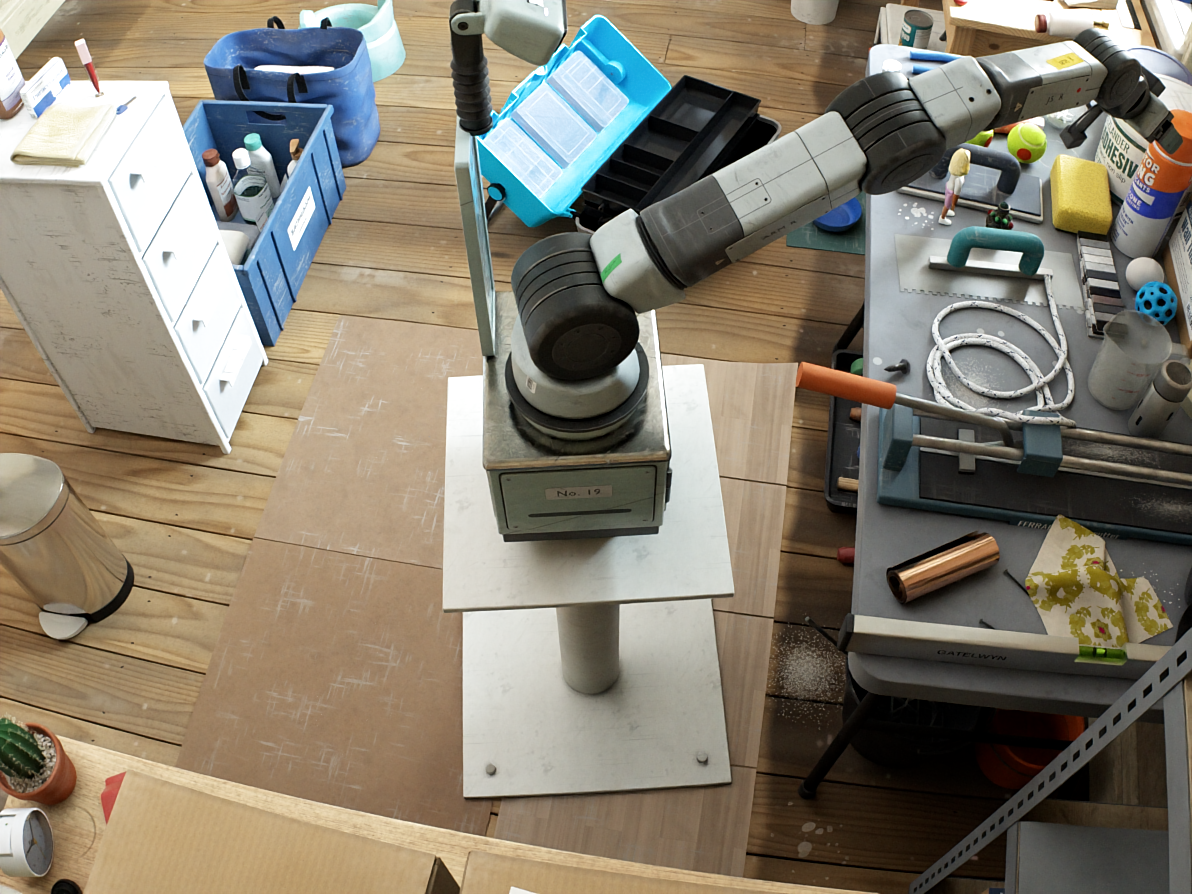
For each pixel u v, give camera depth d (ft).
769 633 6.756
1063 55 3.518
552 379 3.747
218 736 6.384
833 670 6.613
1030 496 4.230
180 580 7.012
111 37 10.728
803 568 7.020
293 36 8.860
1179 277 4.866
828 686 6.554
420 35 10.411
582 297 3.498
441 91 9.862
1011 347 4.744
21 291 6.379
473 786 6.180
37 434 7.714
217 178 8.514
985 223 5.235
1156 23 6.349
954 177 4.985
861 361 7.674
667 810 6.129
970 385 4.624
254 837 2.957
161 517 7.292
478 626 6.765
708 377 7.892
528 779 6.203
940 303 4.929
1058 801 4.233
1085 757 3.562
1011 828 4.256
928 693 3.939
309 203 8.364
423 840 3.720
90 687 6.563
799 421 7.677
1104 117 5.760
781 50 10.185
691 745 6.308
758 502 7.295
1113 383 4.660
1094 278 4.955
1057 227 5.190
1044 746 5.383
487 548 4.623
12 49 10.529
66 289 6.283
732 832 6.044
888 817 6.069
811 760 6.289
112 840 2.936
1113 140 5.137
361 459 7.532
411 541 7.161
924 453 4.355
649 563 4.573
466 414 5.018
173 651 6.718
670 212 3.483
